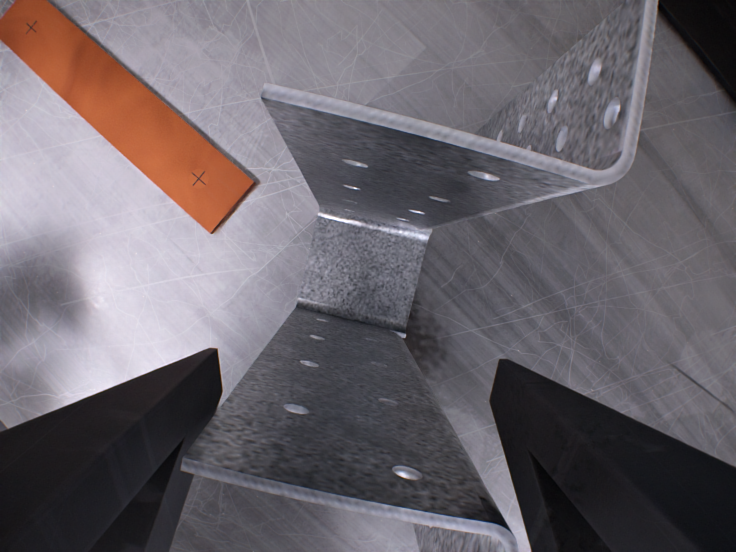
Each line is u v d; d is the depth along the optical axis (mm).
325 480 77
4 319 245
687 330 260
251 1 241
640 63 70
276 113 76
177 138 239
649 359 260
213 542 257
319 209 244
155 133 238
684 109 253
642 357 260
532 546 79
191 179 240
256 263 249
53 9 231
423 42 245
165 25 239
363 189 141
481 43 247
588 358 259
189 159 239
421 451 99
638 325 259
